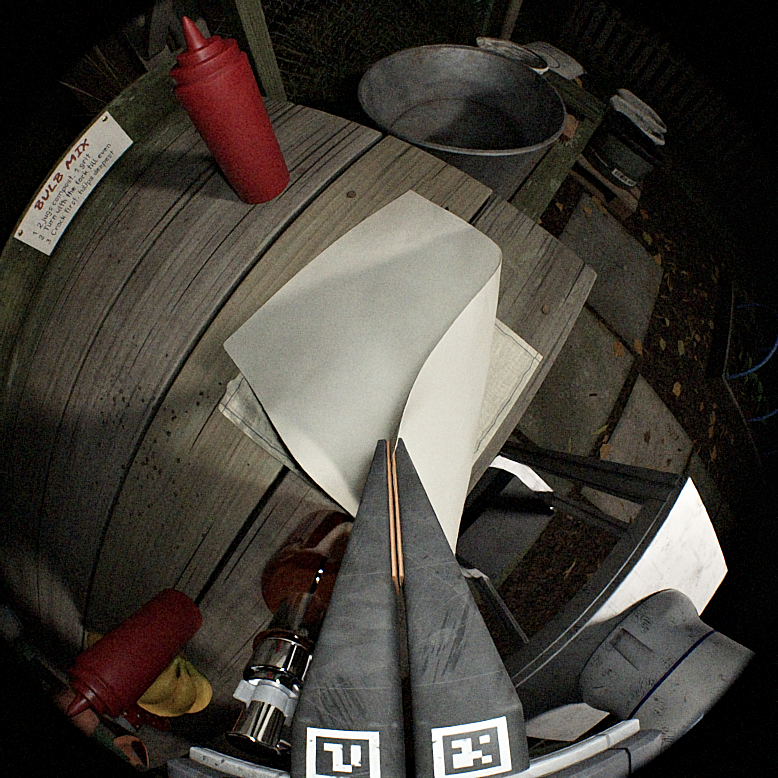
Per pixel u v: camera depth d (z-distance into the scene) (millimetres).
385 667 62
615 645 223
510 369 250
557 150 636
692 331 1123
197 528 239
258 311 250
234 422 244
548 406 1088
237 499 241
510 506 815
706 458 1085
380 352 213
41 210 185
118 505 238
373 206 258
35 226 190
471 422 192
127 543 235
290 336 241
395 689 57
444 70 486
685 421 1096
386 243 246
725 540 1049
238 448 244
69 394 241
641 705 120
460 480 191
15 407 240
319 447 200
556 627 272
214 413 245
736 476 1080
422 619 73
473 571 900
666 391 1103
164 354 247
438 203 259
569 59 735
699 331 1124
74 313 250
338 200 258
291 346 237
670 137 1199
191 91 106
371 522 105
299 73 1068
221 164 193
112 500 239
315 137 263
